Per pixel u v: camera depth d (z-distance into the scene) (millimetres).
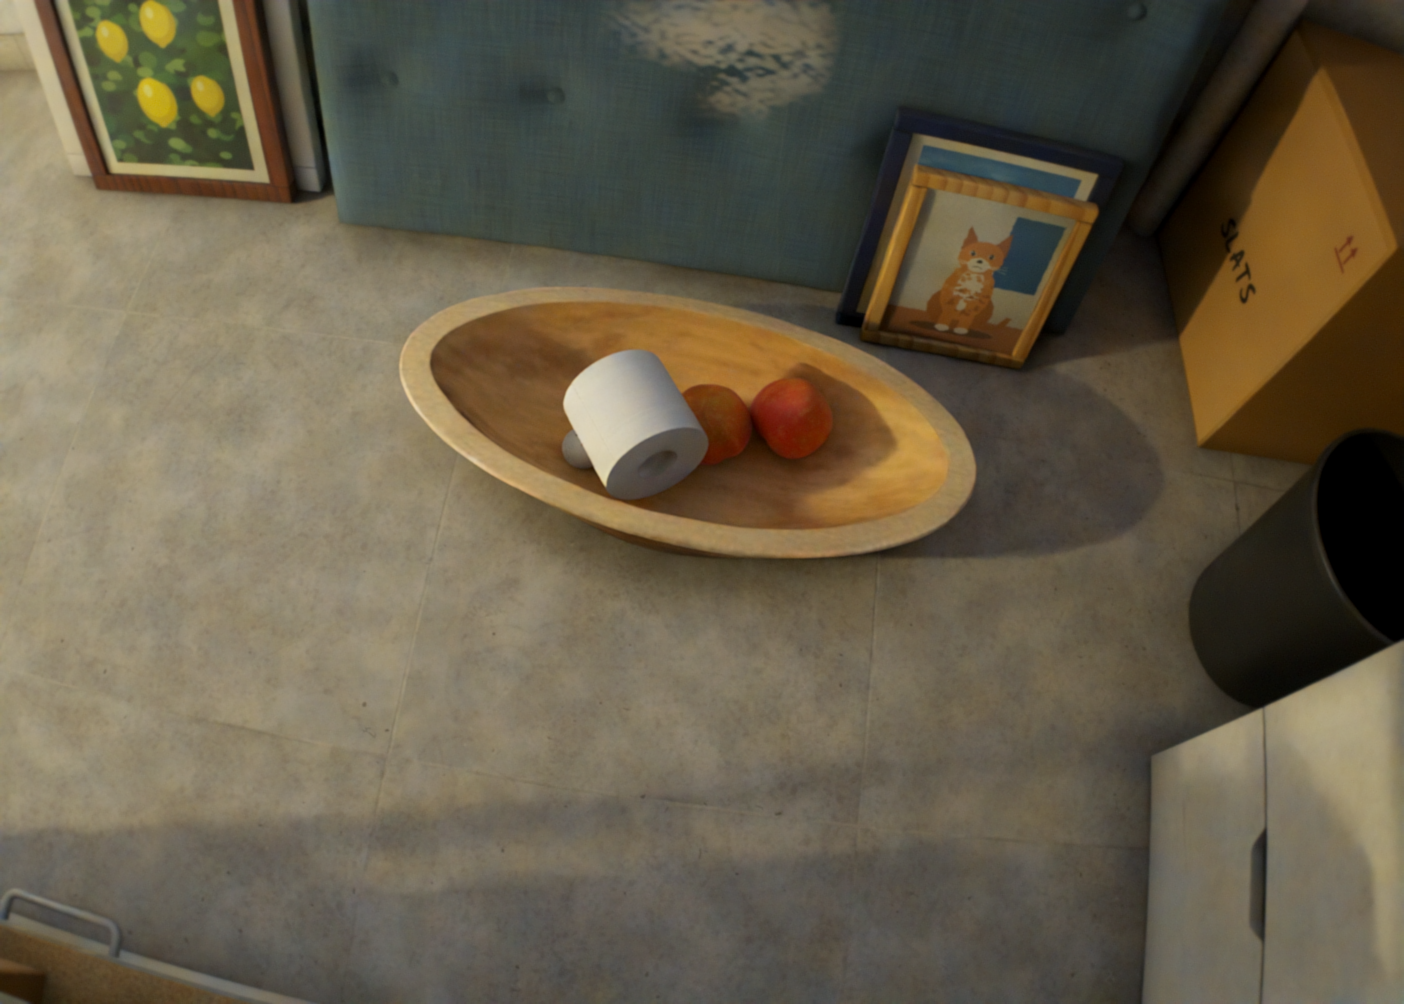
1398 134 866
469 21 930
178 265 1165
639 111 1003
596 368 964
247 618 993
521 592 1030
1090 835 967
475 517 1060
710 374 1116
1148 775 997
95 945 791
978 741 1001
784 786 969
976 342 1171
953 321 1149
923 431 1029
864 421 1070
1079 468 1143
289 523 1039
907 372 1177
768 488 1076
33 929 753
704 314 1062
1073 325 1230
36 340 1107
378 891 896
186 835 897
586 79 980
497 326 1053
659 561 1056
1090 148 963
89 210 1194
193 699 953
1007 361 1180
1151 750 1009
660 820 947
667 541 964
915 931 918
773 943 906
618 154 1050
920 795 975
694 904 916
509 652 1003
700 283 1205
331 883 894
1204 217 1173
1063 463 1144
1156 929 901
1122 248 1294
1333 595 800
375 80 1009
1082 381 1195
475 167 1082
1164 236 1284
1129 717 1023
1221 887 806
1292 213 972
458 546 1045
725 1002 880
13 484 1028
